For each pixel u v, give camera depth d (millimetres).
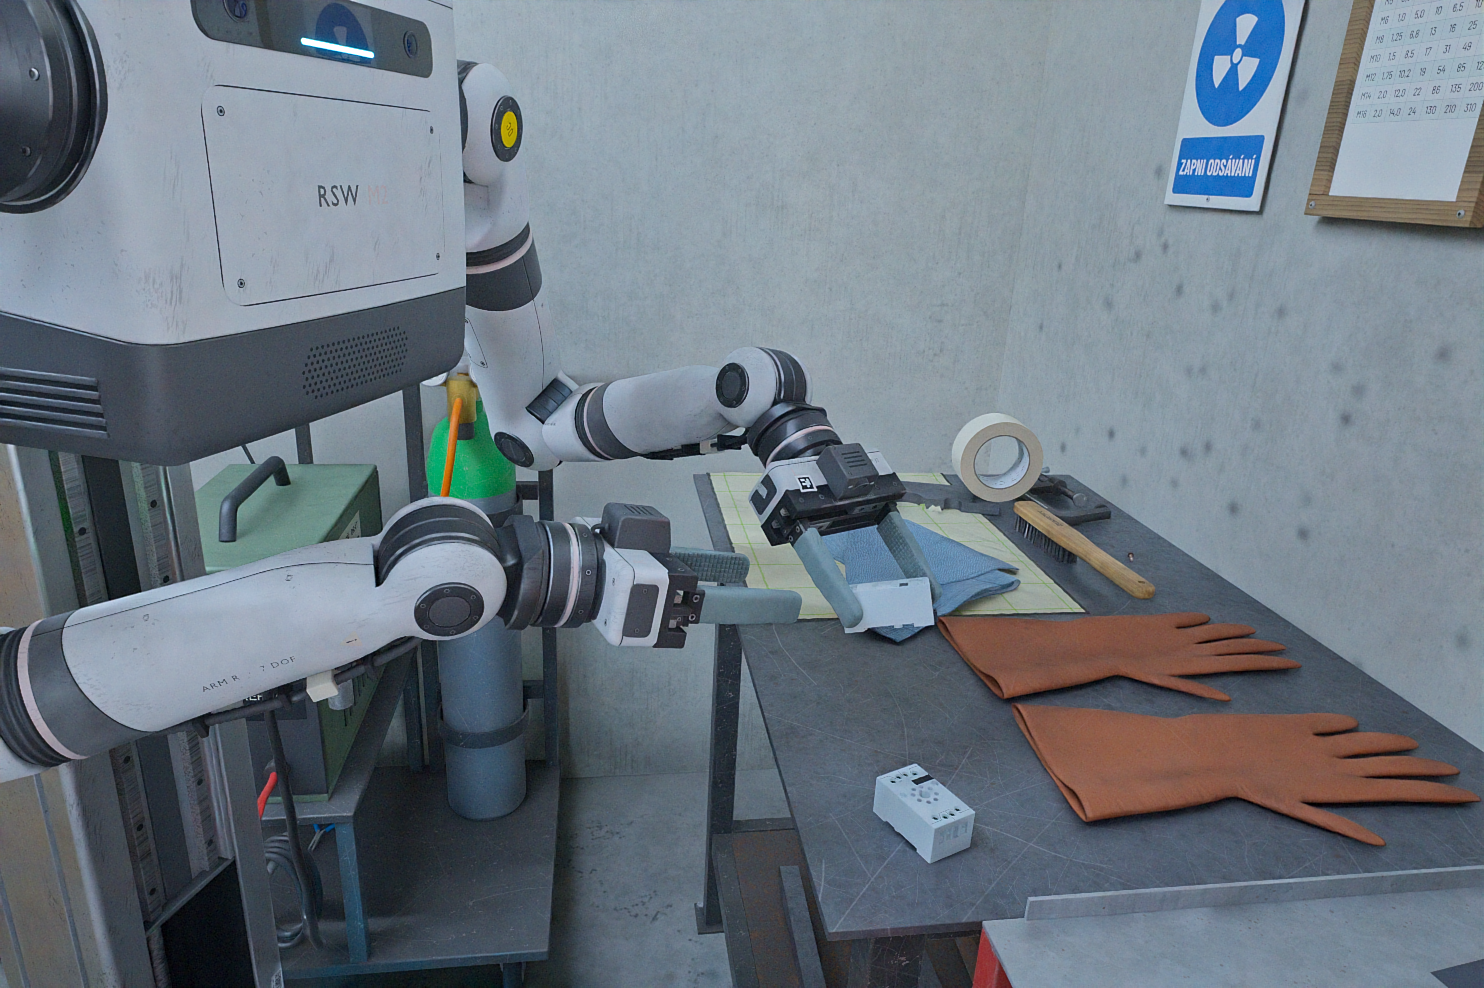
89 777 649
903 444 1890
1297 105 1075
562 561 540
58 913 680
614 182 1649
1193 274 1264
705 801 1983
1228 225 1193
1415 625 920
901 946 640
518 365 884
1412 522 923
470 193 770
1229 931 550
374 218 558
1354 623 994
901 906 611
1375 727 845
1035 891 629
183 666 476
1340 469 1013
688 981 1543
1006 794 727
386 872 1558
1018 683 860
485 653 1575
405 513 531
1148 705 863
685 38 1589
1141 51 1384
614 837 1864
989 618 980
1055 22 1646
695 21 1583
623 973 1552
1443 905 579
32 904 684
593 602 554
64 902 675
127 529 670
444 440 1468
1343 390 1009
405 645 542
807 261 1742
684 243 1700
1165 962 525
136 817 702
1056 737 789
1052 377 1659
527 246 819
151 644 473
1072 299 1588
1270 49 1099
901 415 1869
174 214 427
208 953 886
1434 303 898
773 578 1089
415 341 623
